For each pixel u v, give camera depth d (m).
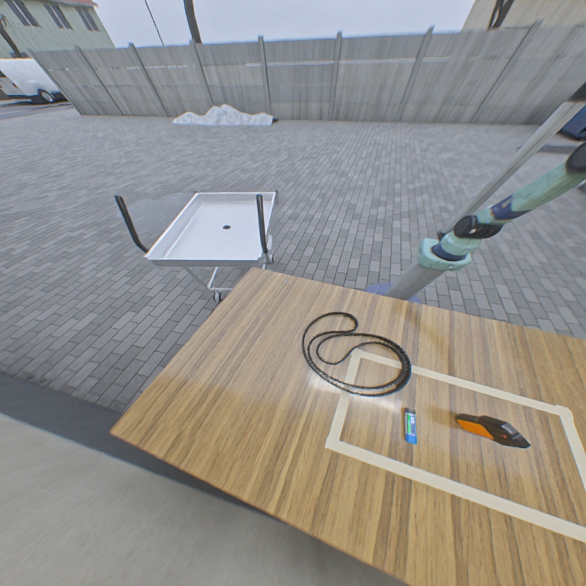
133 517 0.504
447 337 0.707
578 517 0.428
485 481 0.467
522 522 0.425
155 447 0.521
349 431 0.535
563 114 0.579
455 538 0.413
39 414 0.905
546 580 0.378
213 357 0.677
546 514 0.432
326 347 0.692
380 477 0.475
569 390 0.589
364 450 0.508
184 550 0.453
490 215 0.710
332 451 0.509
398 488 0.463
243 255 1.127
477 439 0.519
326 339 0.708
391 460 0.495
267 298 0.839
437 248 0.953
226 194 1.510
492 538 0.412
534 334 0.708
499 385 0.602
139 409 0.579
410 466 0.487
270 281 0.904
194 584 0.391
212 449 0.516
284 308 0.804
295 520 0.434
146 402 0.591
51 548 0.391
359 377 0.625
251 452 0.510
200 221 1.377
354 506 0.445
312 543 0.566
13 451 0.629
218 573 0.423
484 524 0.425
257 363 0.660
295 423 0.549
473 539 0.412
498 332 0.716
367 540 0.414
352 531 0.422
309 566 0.492
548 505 0.441
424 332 0.722
